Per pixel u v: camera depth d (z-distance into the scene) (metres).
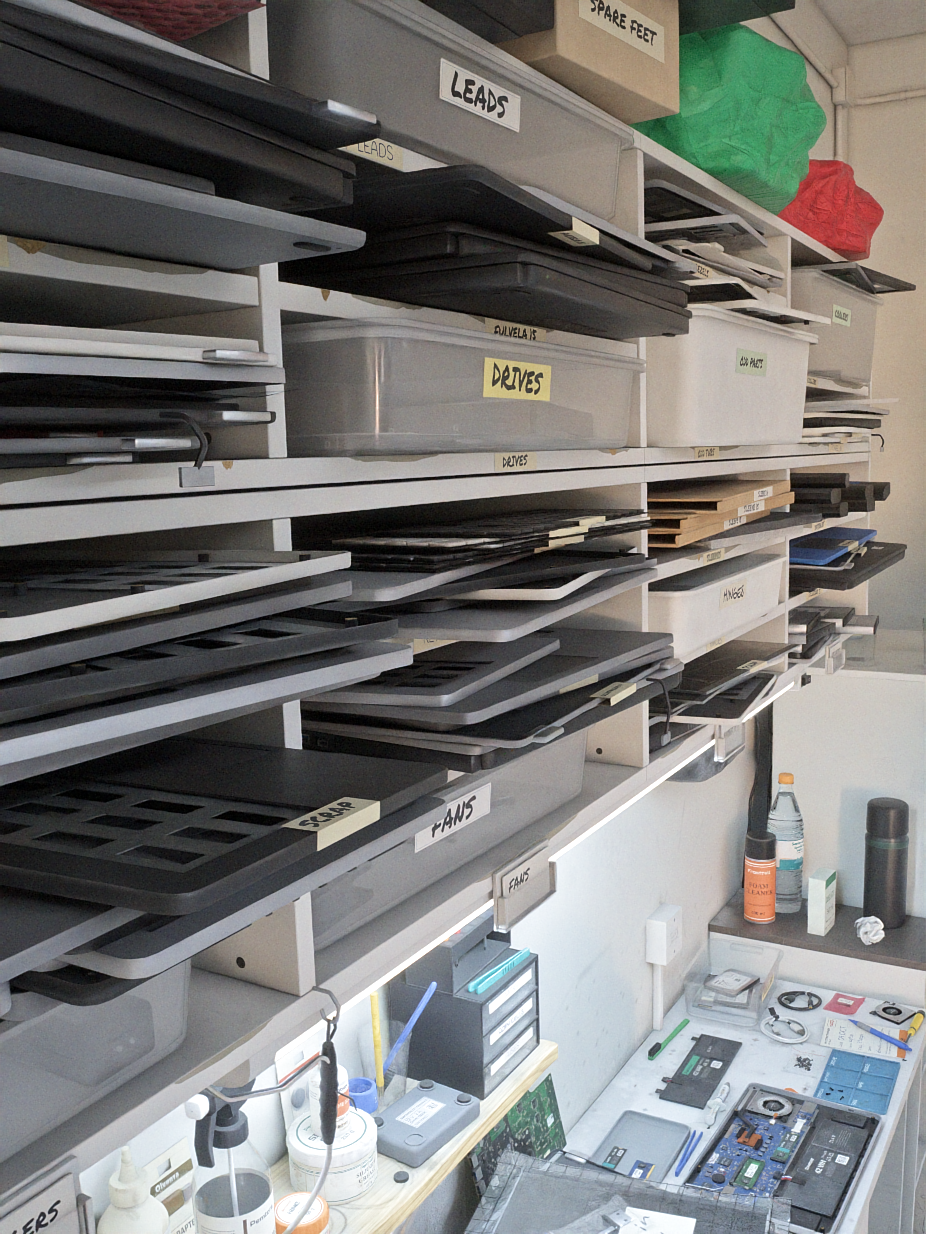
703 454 1.183
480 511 1.131
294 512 0.613
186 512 0.543
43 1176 0.483
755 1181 1.644
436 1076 1.295
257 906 0.434
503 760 0.749
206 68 0.413
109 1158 0.965
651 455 1.058
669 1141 1.768
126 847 0.425
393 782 0.536
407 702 0.722
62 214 0.424
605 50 0.848
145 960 0.385
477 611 0.757
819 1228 1.542
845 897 2.463
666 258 0.900
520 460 0.833
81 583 0.517
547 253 0.751
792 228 1.445
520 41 0.816
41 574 0.572
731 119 1.134
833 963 2.253
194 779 0.531
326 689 0.508
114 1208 0.932
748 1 0.947
